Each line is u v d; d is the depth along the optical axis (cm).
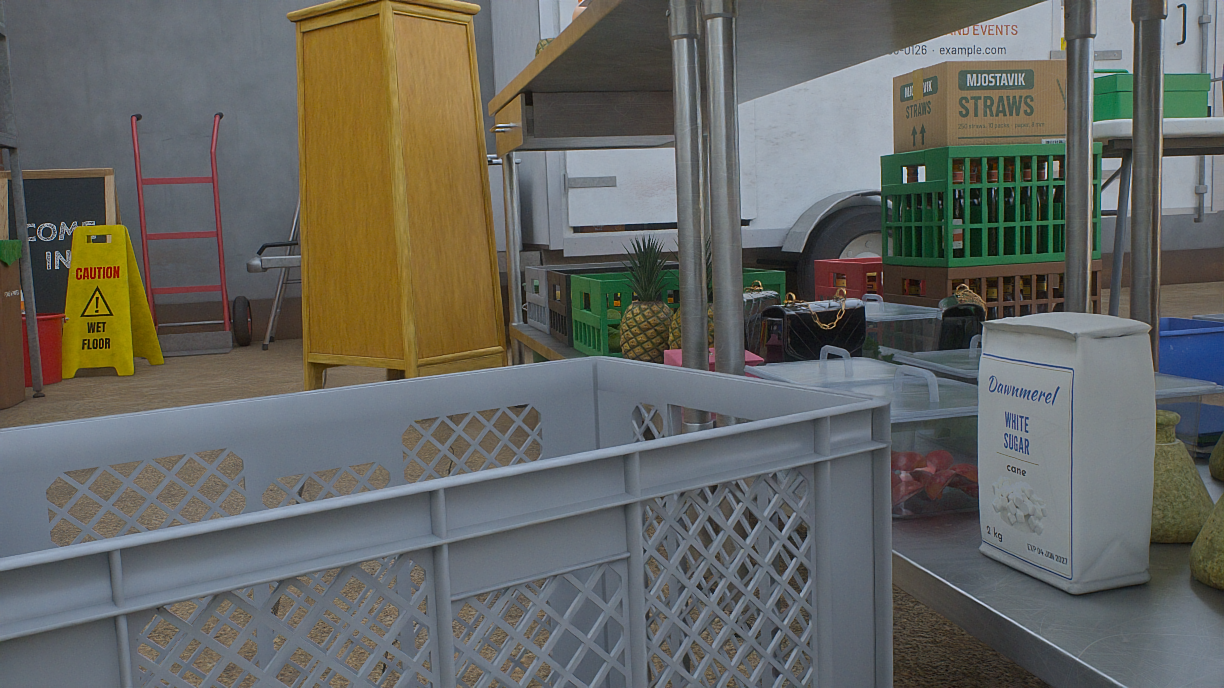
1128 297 595.3
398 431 95.6
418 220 300.5
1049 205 241.9
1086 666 65.8
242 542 51.9
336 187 312.8
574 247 421.4
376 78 297.3
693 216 143.0
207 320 542.9
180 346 508.9
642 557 64.1
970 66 236.4
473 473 58.4
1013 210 244.8
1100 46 464.0
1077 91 155.2
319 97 314.2
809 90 437.8
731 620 70.2
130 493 227.1
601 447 107.4
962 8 172.6
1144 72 141.7
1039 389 78.4
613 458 63.9
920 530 94.7
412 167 298.9
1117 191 471.7
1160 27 140.7
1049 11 459.5
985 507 85.9
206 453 266.3
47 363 410.5
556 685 62.9
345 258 313.0
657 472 65.8
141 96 526.5
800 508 73.0
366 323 309.5
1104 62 464.9
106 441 82.2
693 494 67.6
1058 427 76.7
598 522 63.6
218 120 512.8
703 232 144.1
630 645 65.6
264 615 52.8
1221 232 680.4
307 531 53.6
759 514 70.9
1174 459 89.4
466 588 59.0
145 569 49.5
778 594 72.4
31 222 490.8
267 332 503.1
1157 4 139.9
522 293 579.0
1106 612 74.0
